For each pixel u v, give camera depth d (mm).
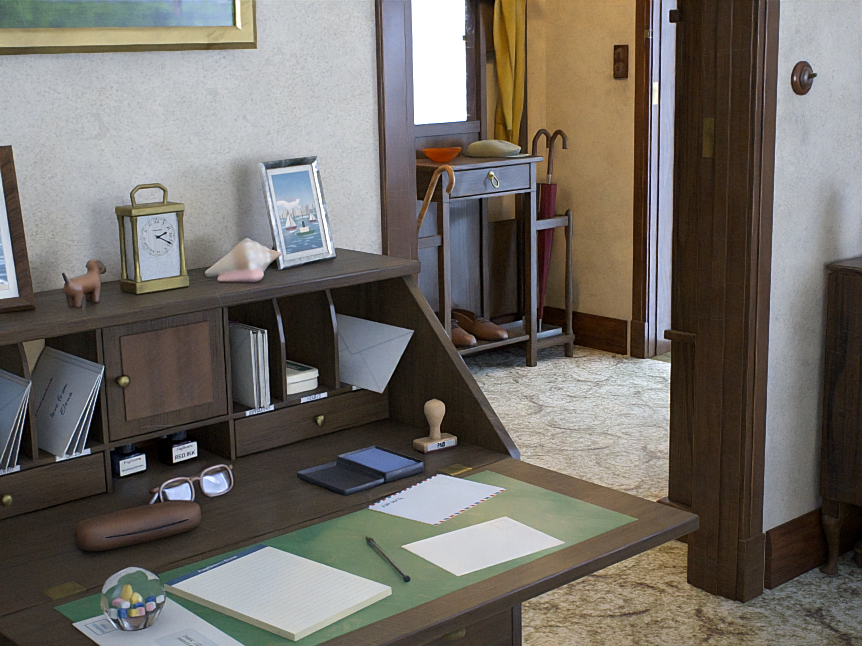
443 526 1659
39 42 1804
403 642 1362
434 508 1720
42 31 1810
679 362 3548
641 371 5452
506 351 5850
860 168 3327
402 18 2252
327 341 2053
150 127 1983
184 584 1477
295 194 2048
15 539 1647
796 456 3320
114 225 1966
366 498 1767
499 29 5503
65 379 1806
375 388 2035
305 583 1473
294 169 2051
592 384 5266
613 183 5658
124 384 1780
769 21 2953
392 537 1626
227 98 2065
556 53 5786
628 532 1628
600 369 5499
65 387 1798
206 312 1872
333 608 1407
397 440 2019
